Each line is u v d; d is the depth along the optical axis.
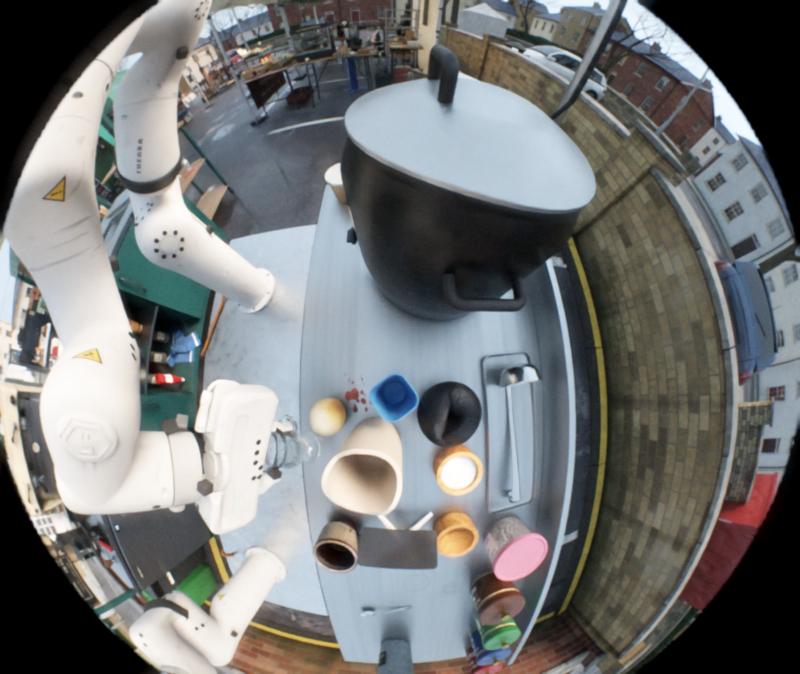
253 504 0.182
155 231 0.148
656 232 0.680
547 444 0.345
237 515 0.159
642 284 0.870
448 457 0.319
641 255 0.839
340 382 0.383
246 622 0.121
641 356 0.906
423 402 0.325
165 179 0.123
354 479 0.268
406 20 1.791
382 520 0.320
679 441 0.518
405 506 0.333
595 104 0.690
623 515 0.740
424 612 0.260
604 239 1.142
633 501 0.709
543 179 0.108
